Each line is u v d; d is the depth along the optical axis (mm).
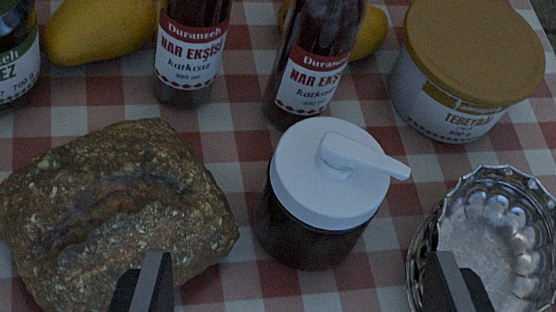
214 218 552
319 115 675
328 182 545
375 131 705
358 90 728
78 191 509
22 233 508
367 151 536
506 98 640
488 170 627
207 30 584
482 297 201
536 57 680
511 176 633
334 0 557
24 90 617
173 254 522
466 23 684
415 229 654
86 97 656
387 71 751
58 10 646
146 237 512
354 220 542
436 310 206
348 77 735
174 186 537
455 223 650
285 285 598
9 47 567
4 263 557
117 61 685
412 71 674
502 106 646
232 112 681
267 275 599
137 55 694
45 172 527
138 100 666
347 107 713
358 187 549
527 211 658
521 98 647
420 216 662
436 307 206
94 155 529
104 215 511
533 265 639
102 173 515
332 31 569
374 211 555
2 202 532
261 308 583
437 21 677
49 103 644
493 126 741
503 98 640
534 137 745
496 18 698
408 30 660
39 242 502
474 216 659
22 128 625
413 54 650
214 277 589
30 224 506
